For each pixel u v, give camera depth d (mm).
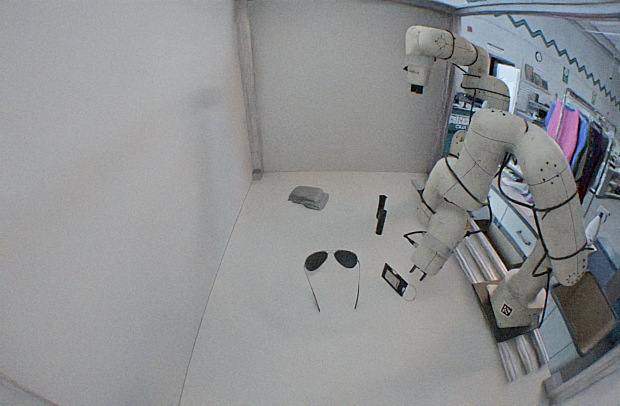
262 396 370
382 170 1060
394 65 770
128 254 281
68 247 174
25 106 92
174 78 368
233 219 769
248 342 461
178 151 419
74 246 184
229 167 724
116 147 250
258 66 793
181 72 389
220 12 510
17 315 87
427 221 477
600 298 561
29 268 115
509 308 394
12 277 91
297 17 674
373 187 950
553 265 243
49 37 86
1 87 54
